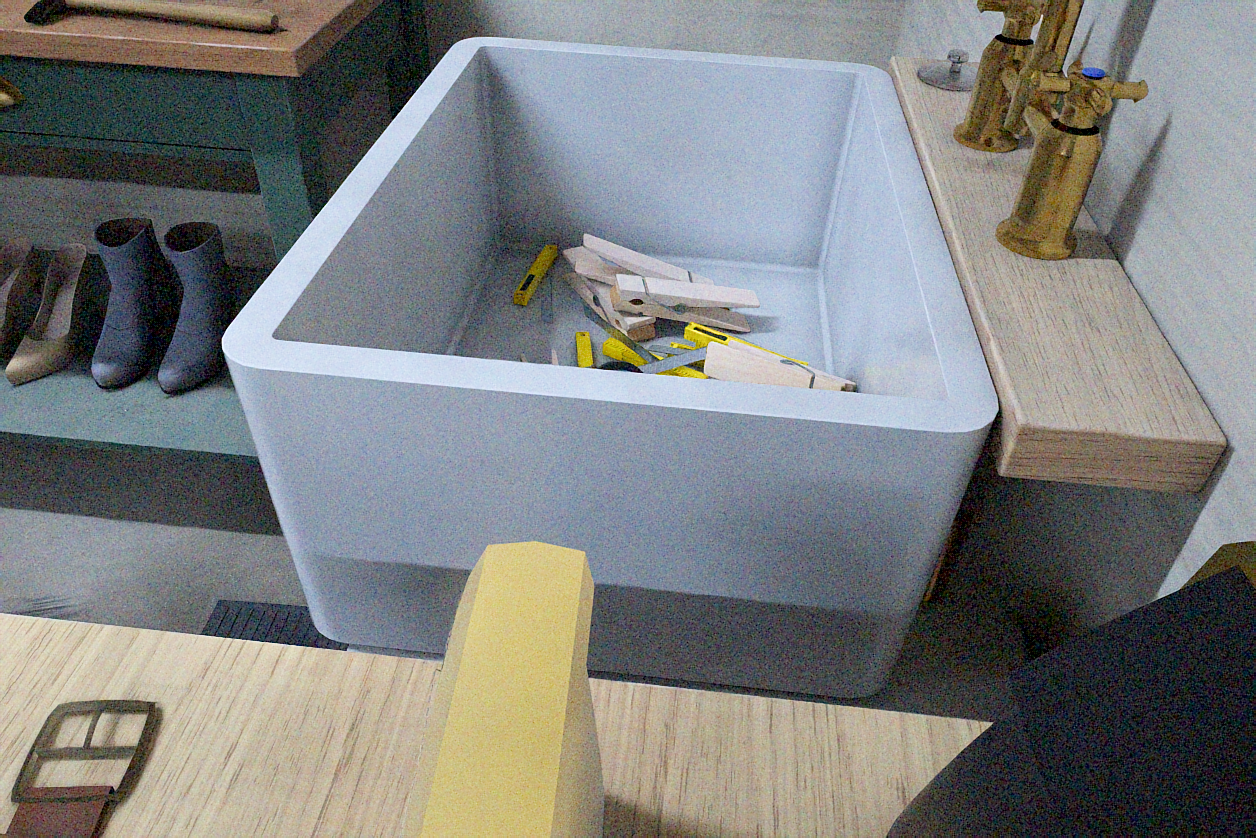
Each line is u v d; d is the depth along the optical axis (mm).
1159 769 228
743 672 654
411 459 551
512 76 974
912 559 564
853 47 1518
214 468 1752
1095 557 632
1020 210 624
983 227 659
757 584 592
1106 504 623
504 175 1044
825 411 505
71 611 1484
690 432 515
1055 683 265
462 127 914
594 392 510
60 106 1099
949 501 536
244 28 1018
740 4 1494
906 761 388
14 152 1802
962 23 1112
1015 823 260
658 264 983
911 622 621
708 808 369
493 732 238
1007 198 697
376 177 707
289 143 1089
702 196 1036
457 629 283
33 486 1698
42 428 1462
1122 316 573
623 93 973
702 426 511
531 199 1059
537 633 264
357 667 414
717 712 403
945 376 534
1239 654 220
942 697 672
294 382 521
